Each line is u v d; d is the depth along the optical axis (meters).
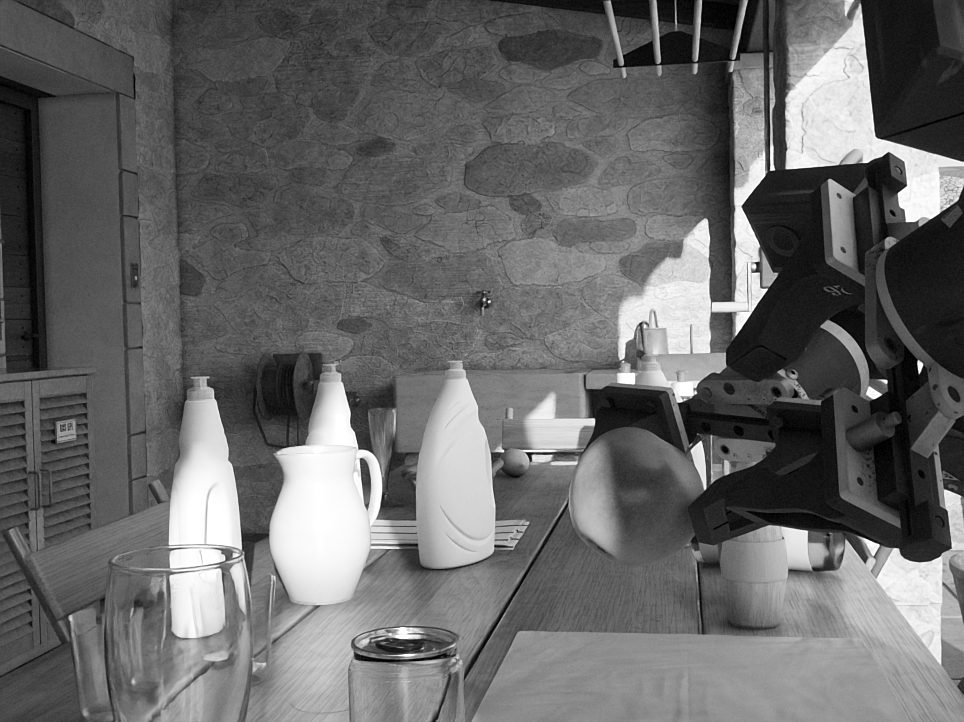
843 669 1.084
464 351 6.105
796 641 1.180
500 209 6.051
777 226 0.619
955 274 0.384
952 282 0.385
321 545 1.358
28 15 4.910
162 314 6.133
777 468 0.514
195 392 1.258
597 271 5.974
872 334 0.407
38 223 5.763
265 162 6.246
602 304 5.976
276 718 0.984
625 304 5.957
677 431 0.603
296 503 1.371
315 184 6.209
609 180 5.947
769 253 0.638
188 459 1.229
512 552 1.671
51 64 5.089
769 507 0.437
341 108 6.166
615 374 5.461
